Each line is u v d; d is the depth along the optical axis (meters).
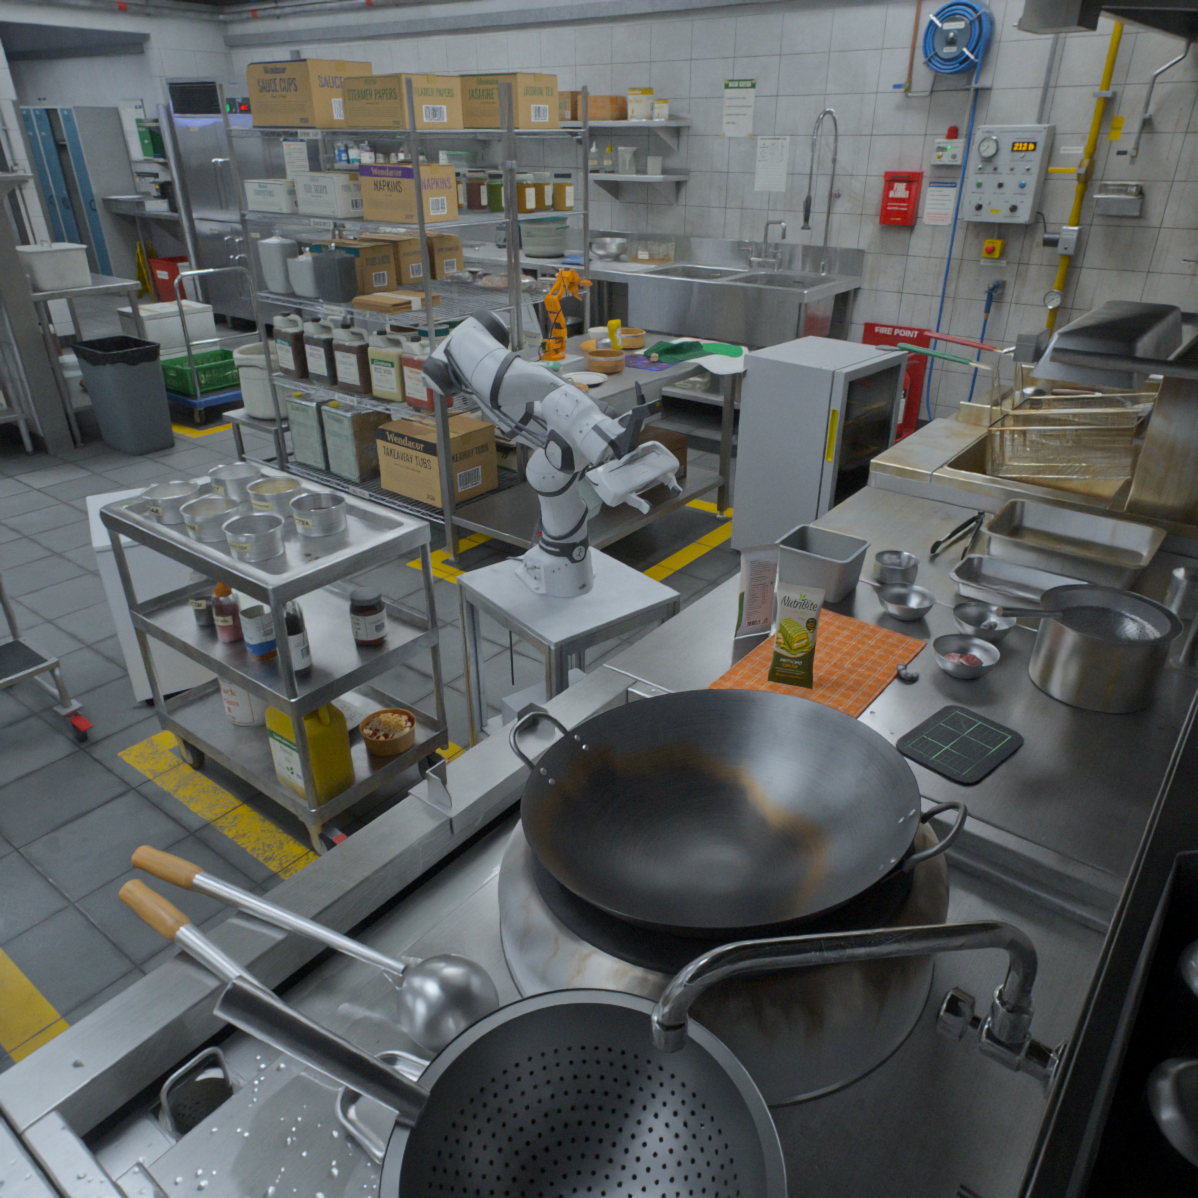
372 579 3.732
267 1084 0.960
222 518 2.169
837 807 1.155
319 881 1.153
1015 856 1.203
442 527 4.218
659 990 0.909
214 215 7.766
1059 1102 0.422
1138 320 1.670
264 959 1.057
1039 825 1.244
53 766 2.647
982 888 1.202
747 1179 0.734
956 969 1.087
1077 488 2.516
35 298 4.875
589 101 5.727
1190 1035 0.398
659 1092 0.828
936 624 1.745
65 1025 1.889
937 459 2.395
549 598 2.241
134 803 2.500
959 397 5.233
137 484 4.729
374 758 2.396
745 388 3.636
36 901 2.188
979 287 4.959
